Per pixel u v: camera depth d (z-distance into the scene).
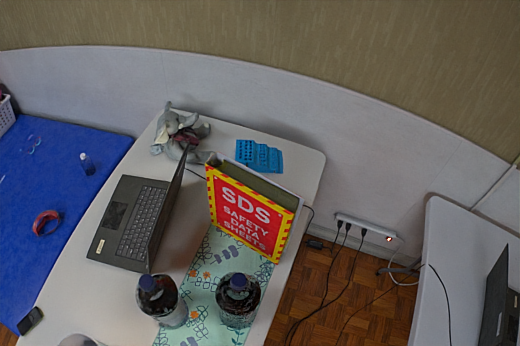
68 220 1.330
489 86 0.718
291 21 0.838
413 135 1.034
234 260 0.993
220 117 1.318
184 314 0.842
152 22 0.966
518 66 0.594
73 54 1.177
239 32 0.931
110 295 0.913
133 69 1.197
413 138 1.045
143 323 0.880
